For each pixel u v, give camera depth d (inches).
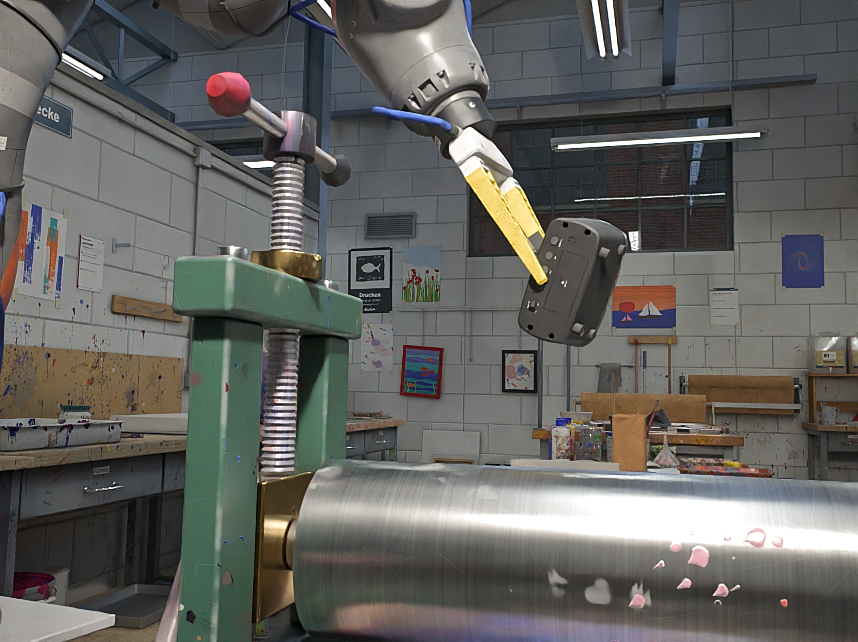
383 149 293.58
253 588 17.36
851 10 256.76
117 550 134.97
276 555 18.06
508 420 272.89
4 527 74.69
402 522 16.60
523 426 271.40
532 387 270.68
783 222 256.14
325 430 21.00
